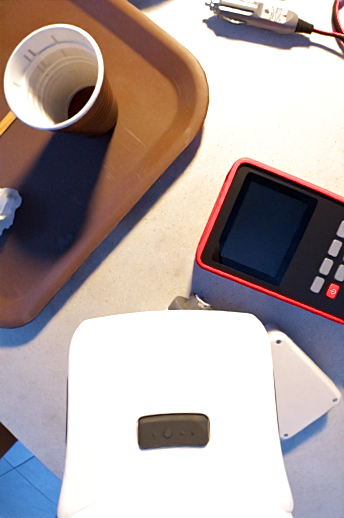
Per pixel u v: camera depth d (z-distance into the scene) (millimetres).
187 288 261
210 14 220
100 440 78
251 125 233
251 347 84
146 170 231
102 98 177
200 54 227
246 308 258
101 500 74
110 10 214
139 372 81
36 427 307
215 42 224
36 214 262
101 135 237
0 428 626
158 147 235
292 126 229
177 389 80
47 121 204
